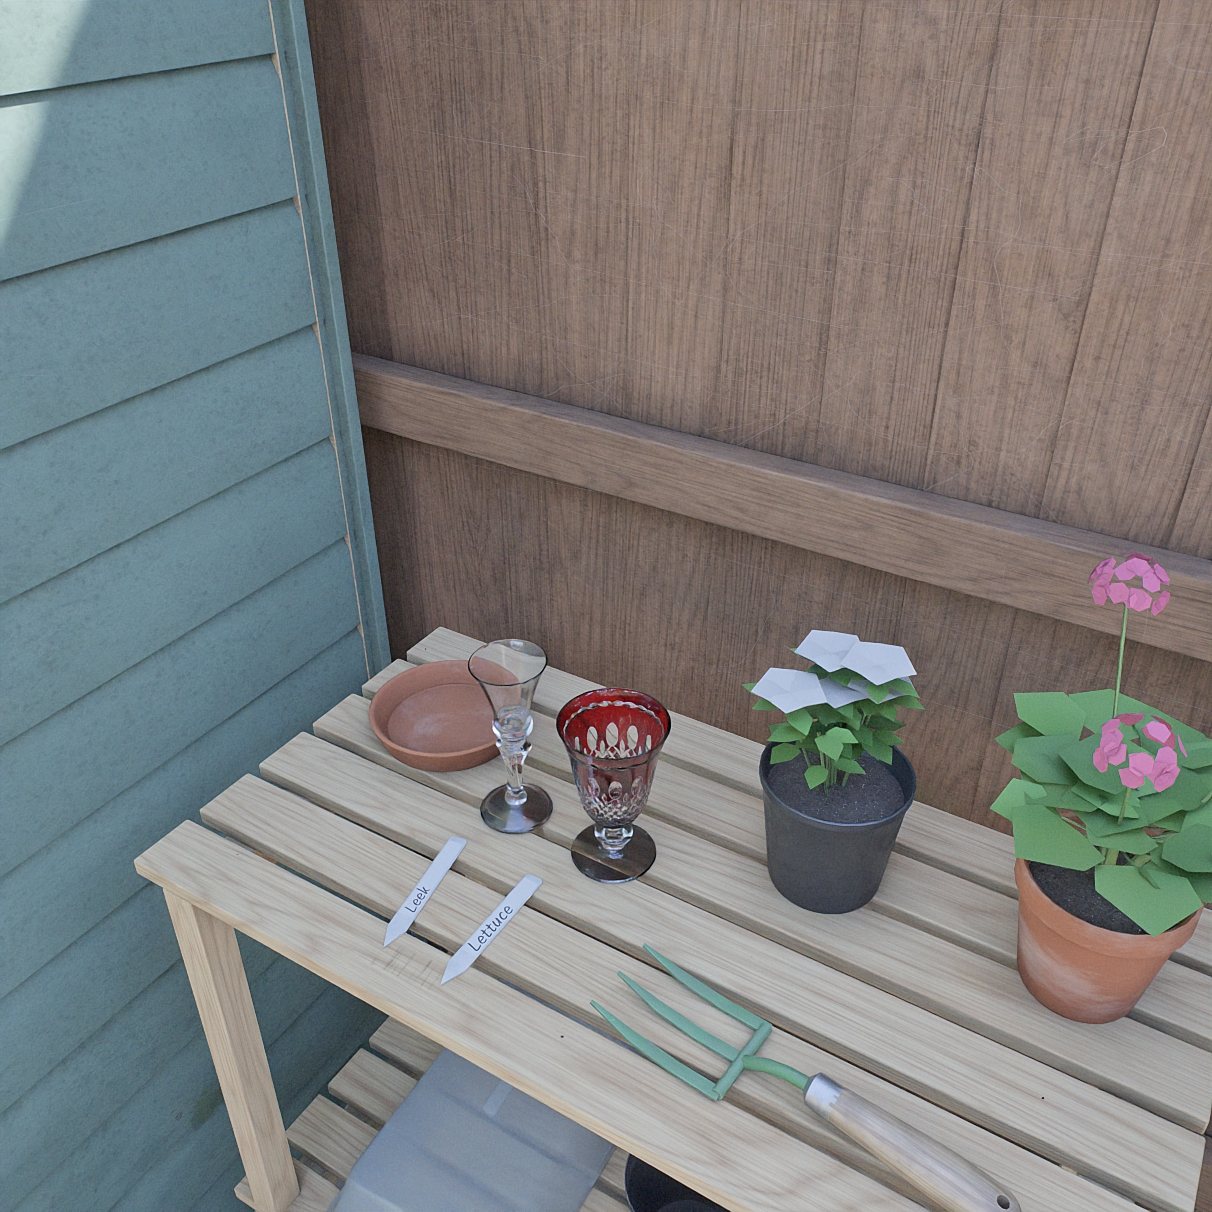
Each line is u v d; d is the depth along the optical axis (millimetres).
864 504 998
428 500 1342
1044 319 885
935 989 848
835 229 939
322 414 1176
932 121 861
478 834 982
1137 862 781
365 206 1187
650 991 846
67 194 874
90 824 1070
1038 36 799
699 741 1086
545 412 1145
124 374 961
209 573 1104
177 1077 1275
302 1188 1217
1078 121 811
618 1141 757
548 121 1027
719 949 878
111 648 1029
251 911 911
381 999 842
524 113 1039
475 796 1025
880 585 1074
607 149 1012
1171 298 832
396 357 1260
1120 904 672
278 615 1204
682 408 1097
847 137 900
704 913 908
